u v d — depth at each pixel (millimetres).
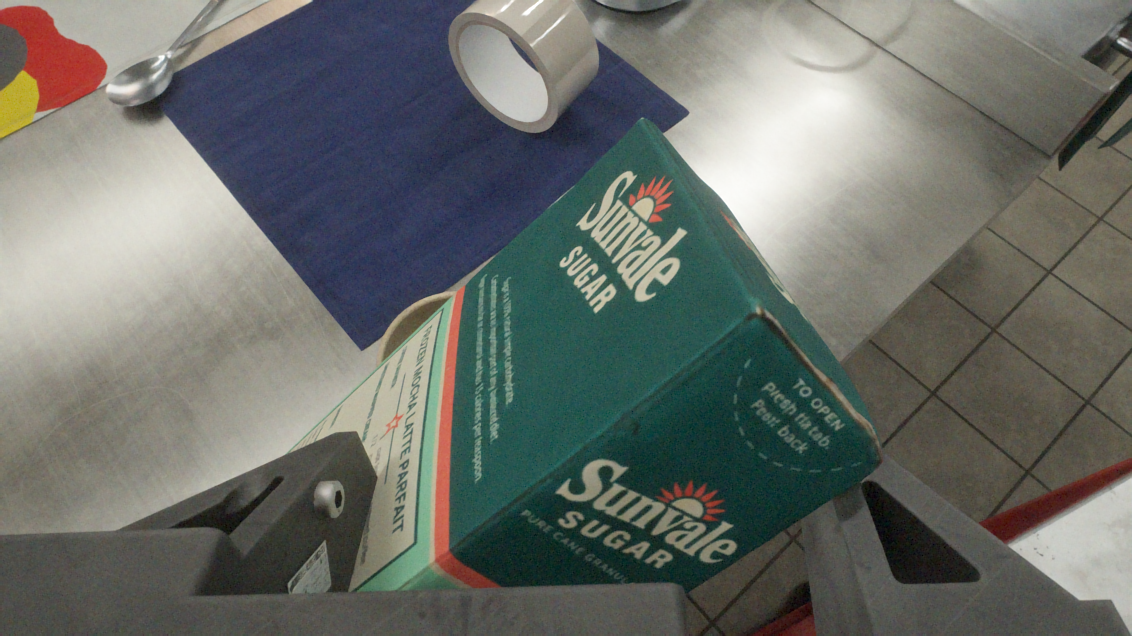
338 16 587
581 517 109
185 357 446
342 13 589
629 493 107
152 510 402
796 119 536
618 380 108
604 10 591
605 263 135
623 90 548
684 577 119
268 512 105
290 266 477
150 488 408
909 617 97
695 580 120
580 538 111
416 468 135
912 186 506
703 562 117
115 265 477
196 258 480
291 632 78
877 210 497
